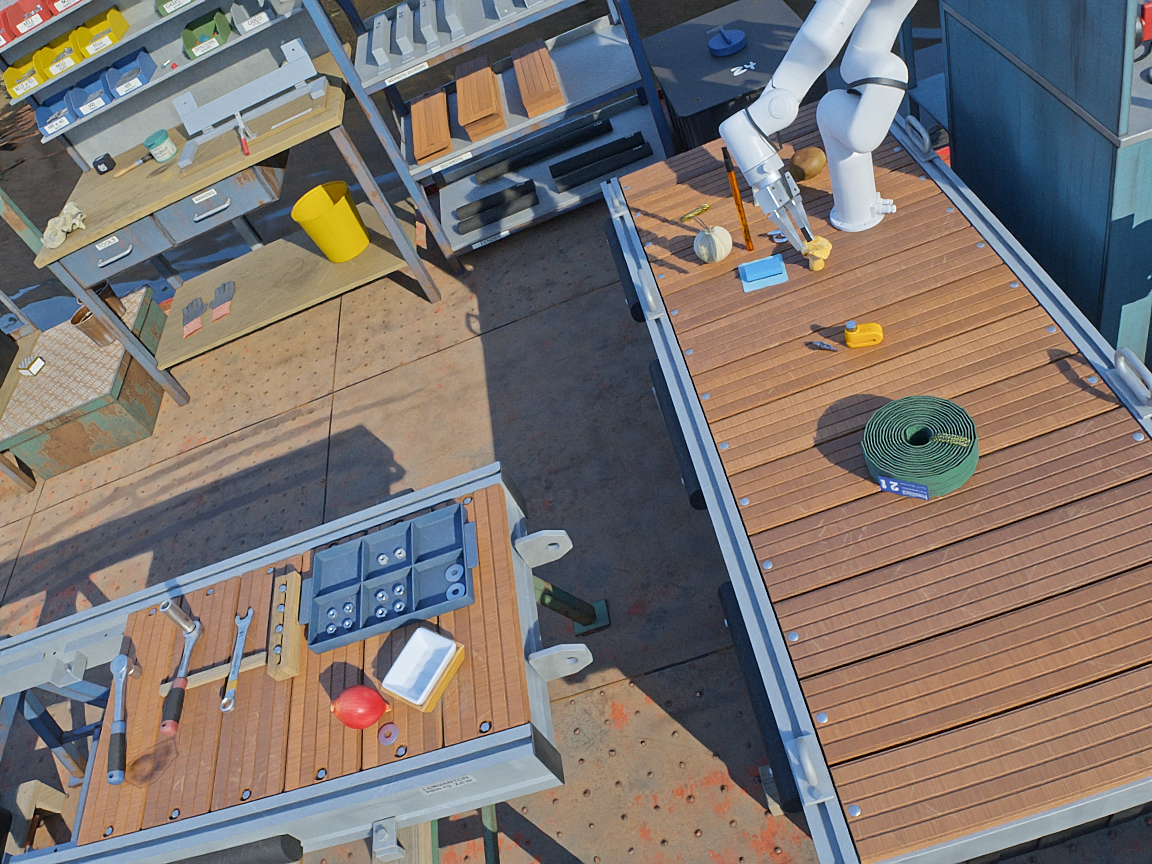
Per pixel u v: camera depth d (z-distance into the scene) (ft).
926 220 6.237
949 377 5.271
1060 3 5.114
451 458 9.420
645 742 6.578
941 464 4.665
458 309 11.185
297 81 10.122
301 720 4.785
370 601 5.154
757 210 7.023
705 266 6.801
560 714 6.992
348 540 5.576
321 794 4.439
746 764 6.190
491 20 9.550
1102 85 5.013
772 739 4.382
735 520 5.178
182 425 11.835
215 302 12.171
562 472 8.698
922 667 4.210
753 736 6.304
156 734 5.122
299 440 10.625
